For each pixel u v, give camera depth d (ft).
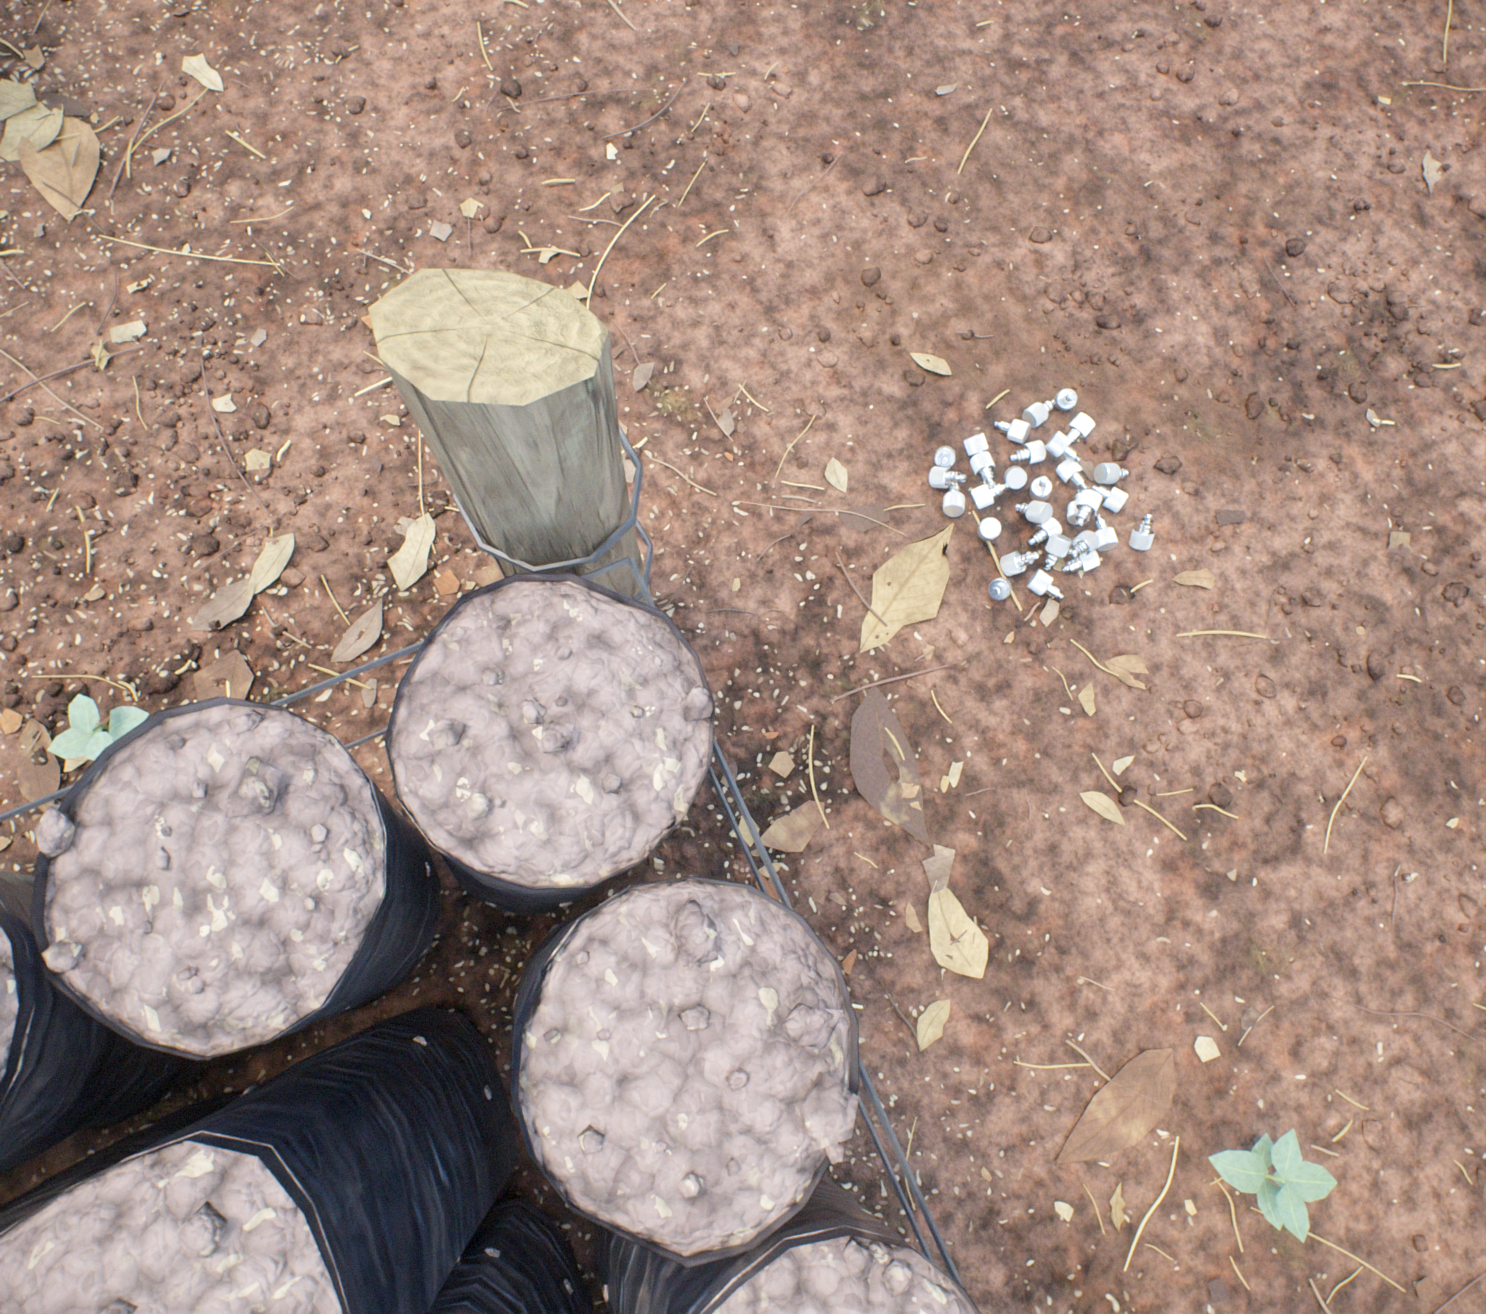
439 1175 0.891
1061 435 1.450
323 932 0.698
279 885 0.694
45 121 1.538
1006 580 1.424
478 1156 1.006
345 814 0.716
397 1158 0.823
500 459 0.689
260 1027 0.688
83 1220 0.640
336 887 0.701
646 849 0.741
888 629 1.422
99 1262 0.625
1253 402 1.552
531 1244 1.063
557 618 0.762
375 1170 0.776
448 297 0.672
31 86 1.542
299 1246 0.656
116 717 1.256
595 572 0.911
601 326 0.689
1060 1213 1.234
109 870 0.702
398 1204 0.788
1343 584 1.489
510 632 0.768
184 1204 0.647
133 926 0.686
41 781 1.278
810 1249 0.678
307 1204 0.665
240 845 0.700
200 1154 0.666
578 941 0.712
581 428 0.701
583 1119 0.682
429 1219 0.835
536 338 0.659
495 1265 0.977
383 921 0.777
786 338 1.531
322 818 0.712
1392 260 1.648
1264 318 1.597
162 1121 1.082
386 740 0.743
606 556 0.977
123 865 0.700
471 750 0.735
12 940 0.682
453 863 0.880
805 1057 0.682
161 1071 0.986
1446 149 1.722
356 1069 0.892
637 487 0.926
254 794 0.695
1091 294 1.586
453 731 0.729
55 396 1.418
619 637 0.768
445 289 0.678
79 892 0.700
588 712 0.742
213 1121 0.719
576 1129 0.680
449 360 0.622
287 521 1.398
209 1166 0.661
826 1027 0.677
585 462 0.753
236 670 1.333
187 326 1.465
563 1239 1.150
